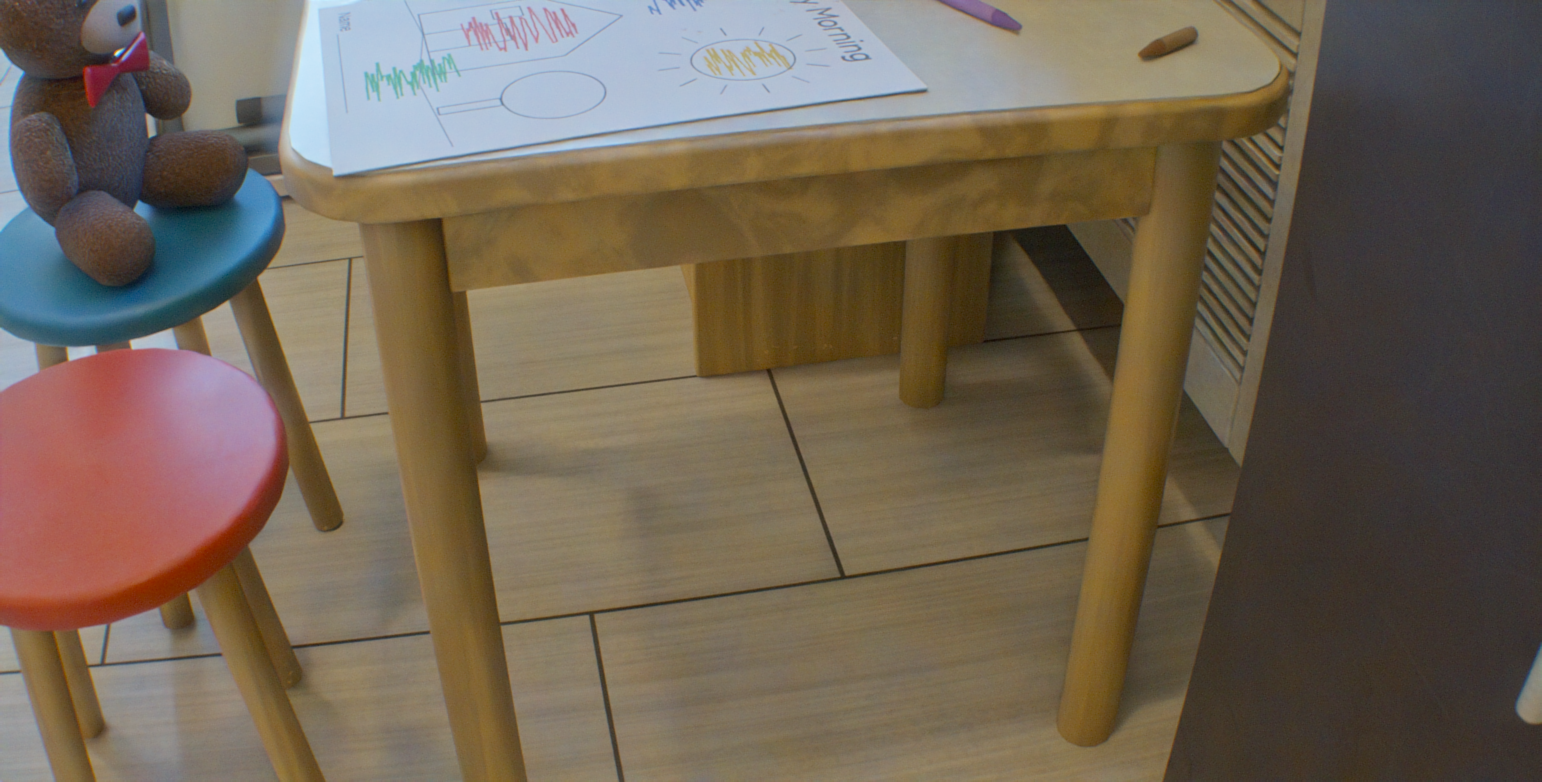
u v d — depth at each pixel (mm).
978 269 1399
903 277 1387
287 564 1184
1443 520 528
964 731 1048
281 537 1211
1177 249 811
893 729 1051
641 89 718
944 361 1347
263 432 855
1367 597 588
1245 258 1052
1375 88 541
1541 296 455
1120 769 1015
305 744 909
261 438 850
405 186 654
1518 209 462
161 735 1023
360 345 1445
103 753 1004
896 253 1371
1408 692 559
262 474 823
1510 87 456
